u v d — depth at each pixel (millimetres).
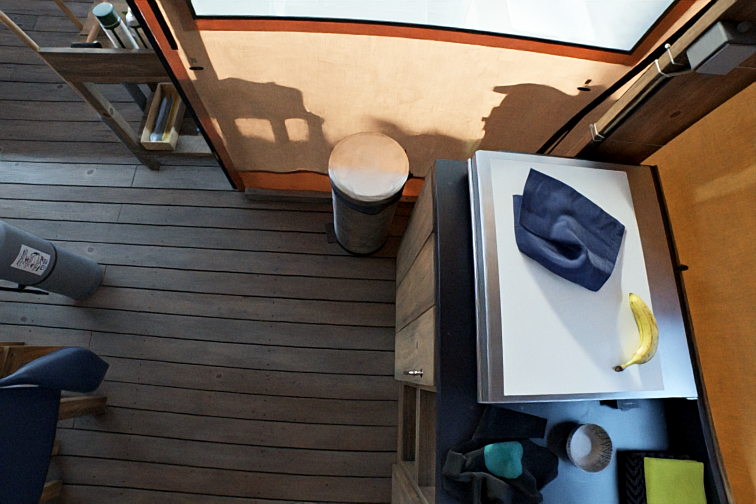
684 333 807
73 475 1512
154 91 1913
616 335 797
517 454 783
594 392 756
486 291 821
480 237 873
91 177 1962
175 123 1795
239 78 1192
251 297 1811
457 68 1121
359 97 1262
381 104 1301
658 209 906
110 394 1628
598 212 887
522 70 1099
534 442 816
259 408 1655
